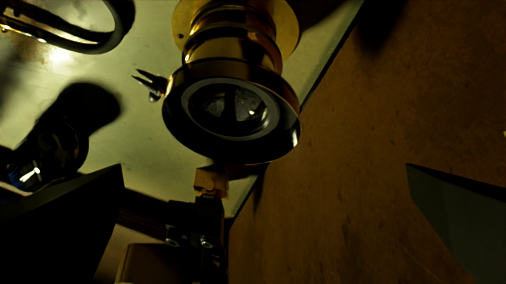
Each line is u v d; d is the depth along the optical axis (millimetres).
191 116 216
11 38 361
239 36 217
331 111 228
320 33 250
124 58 328
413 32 164
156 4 279
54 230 75
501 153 112
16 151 404
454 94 133
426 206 83
